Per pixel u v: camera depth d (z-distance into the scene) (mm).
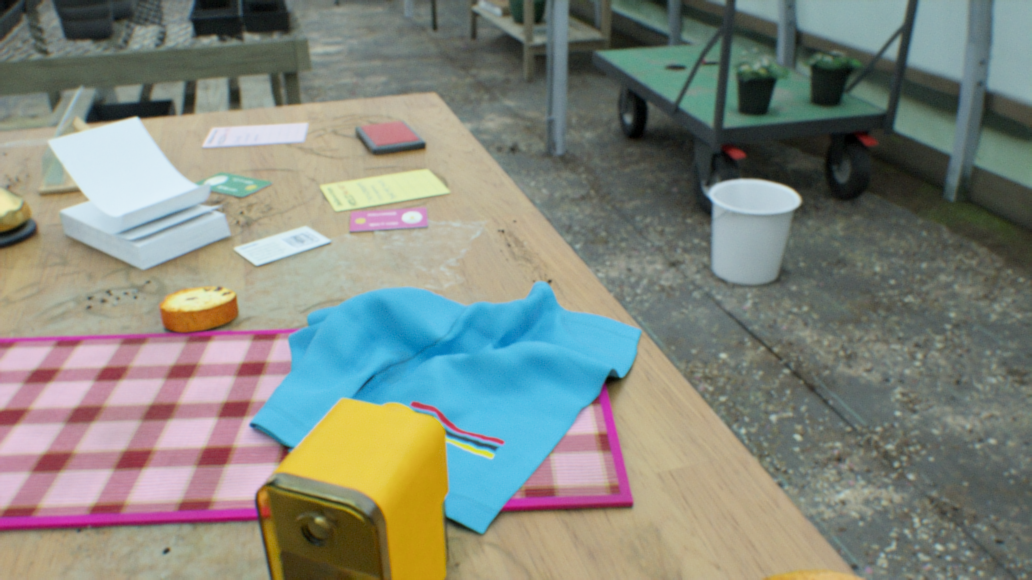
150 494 562
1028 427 2087
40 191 1051
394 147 1173
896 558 1718
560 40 3666
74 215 924
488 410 635
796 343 2439
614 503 550
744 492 563
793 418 2132
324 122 1309
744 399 2206
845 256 2939
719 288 2738
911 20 2992
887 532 1782
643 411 643
